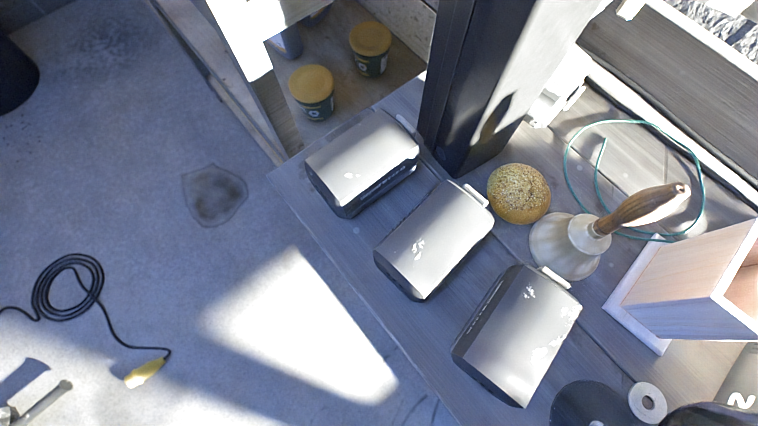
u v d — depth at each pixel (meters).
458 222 0.330
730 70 0.367
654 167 0.417
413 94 0.452
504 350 0.290
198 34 0.873
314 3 0.392
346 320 1.154
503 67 0.234
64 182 1.327
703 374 0.337
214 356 1.113
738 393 0.309
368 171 0.351
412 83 0.459
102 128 1.413
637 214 0.258
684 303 0.279
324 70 0.709
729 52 0.365
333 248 0.380
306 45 0.860
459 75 0.279
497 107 0.280
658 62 0.418
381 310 0.357
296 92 0.690
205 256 1.227
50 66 1.526
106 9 1.649
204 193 1.312
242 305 1.169
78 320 1.150
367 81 0.821
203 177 1.336
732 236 0.285
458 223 0.329
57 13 1.640
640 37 0.417
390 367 1.104
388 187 0.390
